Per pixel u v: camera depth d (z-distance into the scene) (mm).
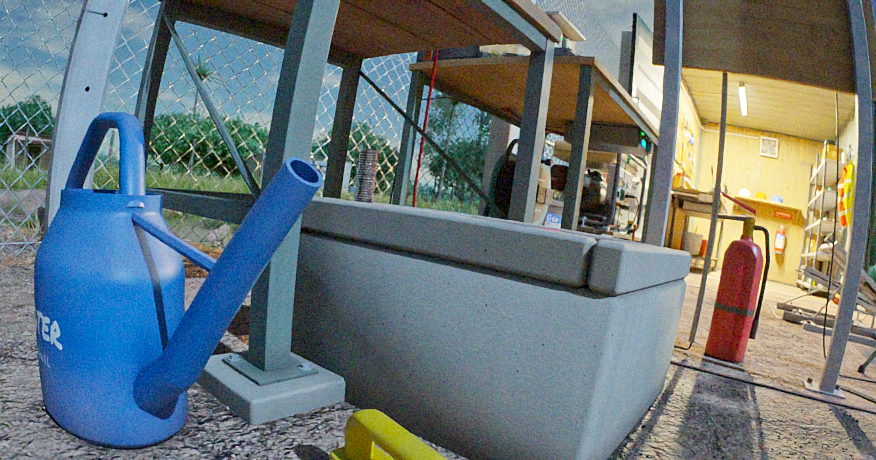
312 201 615
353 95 1320
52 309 329
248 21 982
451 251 495
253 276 285
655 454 541
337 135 1322
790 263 6241
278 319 556
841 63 775
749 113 5788
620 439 563
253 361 565
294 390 531
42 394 369
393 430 358
